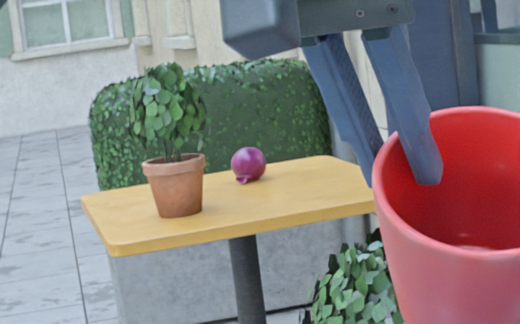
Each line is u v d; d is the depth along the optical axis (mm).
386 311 599
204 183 2280
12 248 5529
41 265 5036
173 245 1784
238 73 3650
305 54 488
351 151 3690
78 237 5617
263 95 3652
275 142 3679
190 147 3613
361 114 509
